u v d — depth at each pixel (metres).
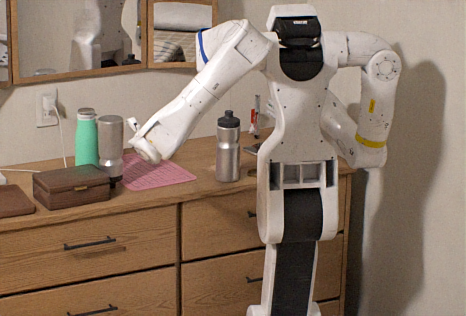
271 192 3.199
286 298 3.410
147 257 3.500
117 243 3.439
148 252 3.496
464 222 3.390
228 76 2.845
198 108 2.860
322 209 3.233
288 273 3.360
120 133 3.445
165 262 3.534
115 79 3.765
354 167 3.311
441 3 3.339
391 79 3.218
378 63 3.197
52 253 3.352
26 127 3.676
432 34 3.400
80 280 3.443
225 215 3.580
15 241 3.287
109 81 3.758
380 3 3.613
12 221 3.258
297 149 3.207
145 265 3.505
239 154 3.562
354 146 3.302
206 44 3.039
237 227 3.613
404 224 3.669
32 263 3.332
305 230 3.238
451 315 3.506
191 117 2.868
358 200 3.891
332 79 3.929
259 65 3.149
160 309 3.577
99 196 3.397
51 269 3.366
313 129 3.203
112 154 3.452
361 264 3.928
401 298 3.739
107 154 3.451
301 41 3.154
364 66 3.243
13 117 3.645
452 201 3.429
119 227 3.426
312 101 3.185
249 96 4.011
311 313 3.481
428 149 3.501
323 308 3.867
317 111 3.194
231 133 3.520
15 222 3.259
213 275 3.627
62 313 3.426
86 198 3.378
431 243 3.553
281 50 3.175
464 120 3.324
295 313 3.448
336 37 3.174
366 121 3.245
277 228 3.218
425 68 3.456
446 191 3.449
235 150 3.543
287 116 3.182
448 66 3.355
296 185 3.229
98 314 3.483
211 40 3.006
